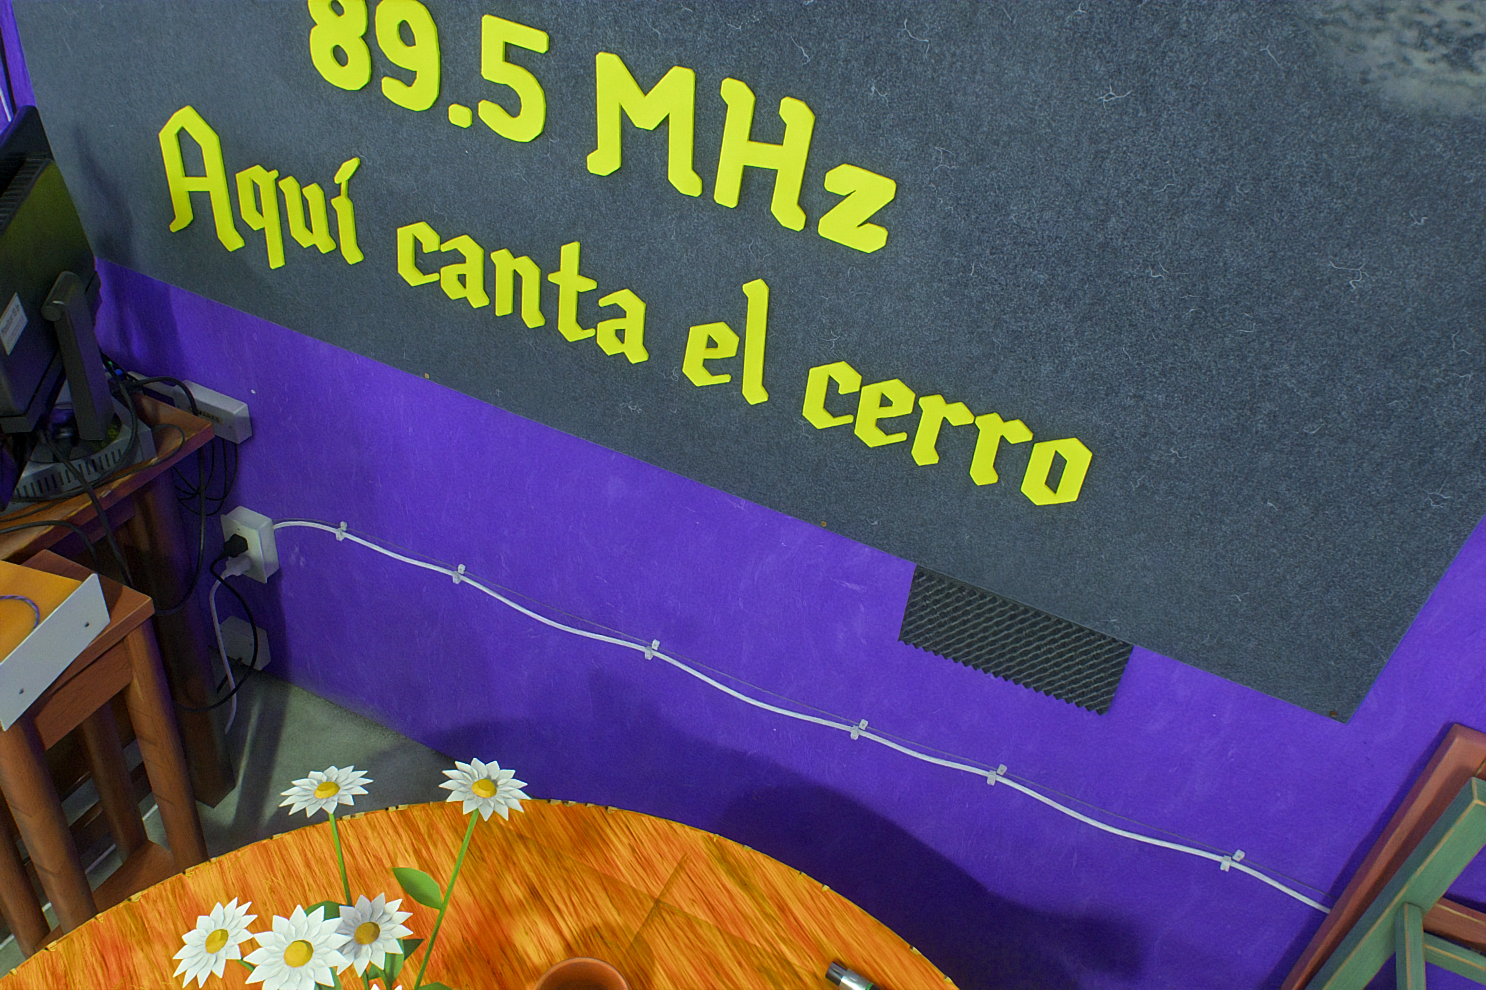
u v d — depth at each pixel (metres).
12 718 1.186
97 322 1.874
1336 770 1.377
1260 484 1.201
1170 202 1.090
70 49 1.550
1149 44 1.027
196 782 1.959
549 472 1.642
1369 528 1.179
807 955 1.085
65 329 1.345
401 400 1.686
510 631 1.866
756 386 1.383
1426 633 1.241
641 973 1.052
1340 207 1.035
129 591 1.346
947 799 1.667
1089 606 1.365
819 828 1.815
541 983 0.944
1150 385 1.192
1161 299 1.141
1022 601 1.400
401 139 1.409
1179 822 1.516
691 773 1.871
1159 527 1.274
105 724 1.524
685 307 1.372
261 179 1.527
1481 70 0.941
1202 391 1.174
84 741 1.531
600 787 1.992
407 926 1.060
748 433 1.432
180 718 1.859
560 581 1.754
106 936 1.019
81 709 1.317
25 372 1.272
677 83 1.220
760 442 1.432
